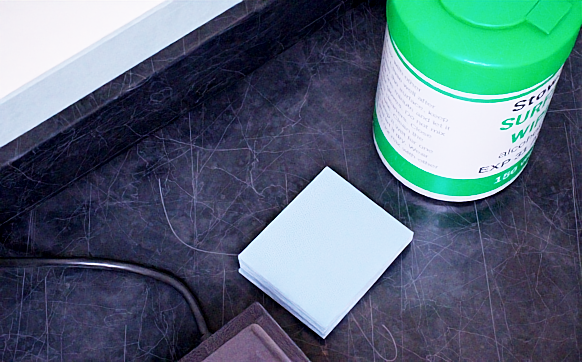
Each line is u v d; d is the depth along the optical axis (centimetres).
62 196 88.1
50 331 83.7
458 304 84.7
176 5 42.4
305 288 83.4
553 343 83.5
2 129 41.4
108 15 41.8
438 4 74.7
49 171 85.1
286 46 92.8
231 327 83.9
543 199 88.2
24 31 41.5
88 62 41.6
